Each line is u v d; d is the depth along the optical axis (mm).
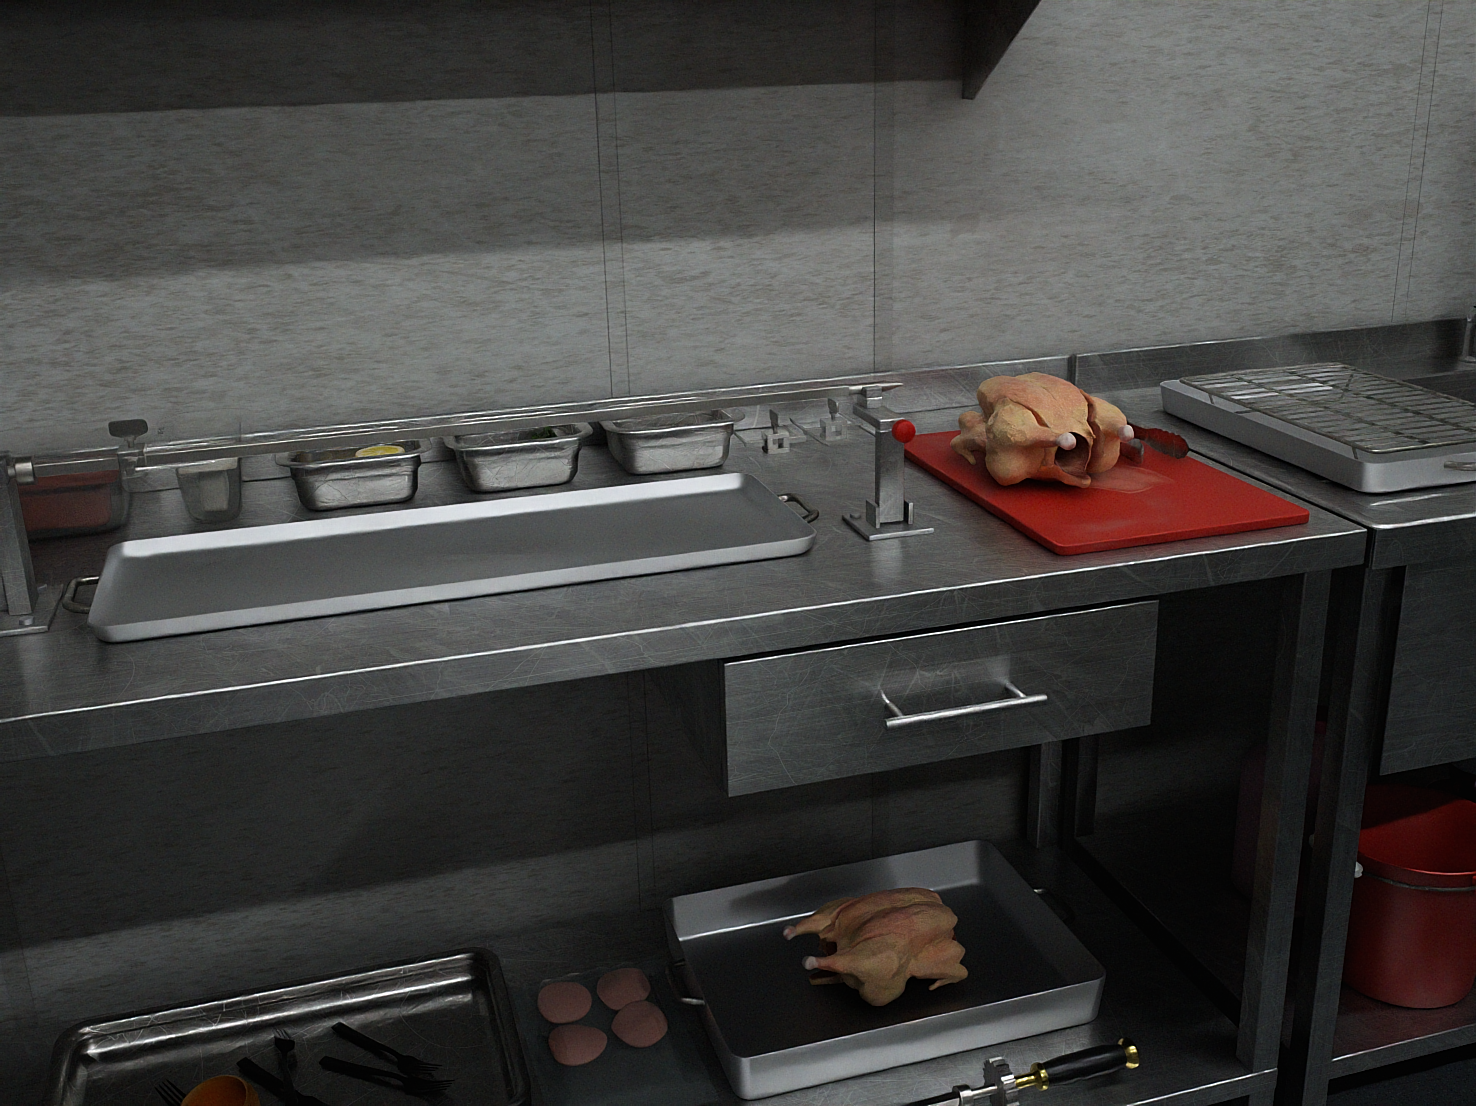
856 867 2138
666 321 1935
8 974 1943
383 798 2024
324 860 2026
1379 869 1844
